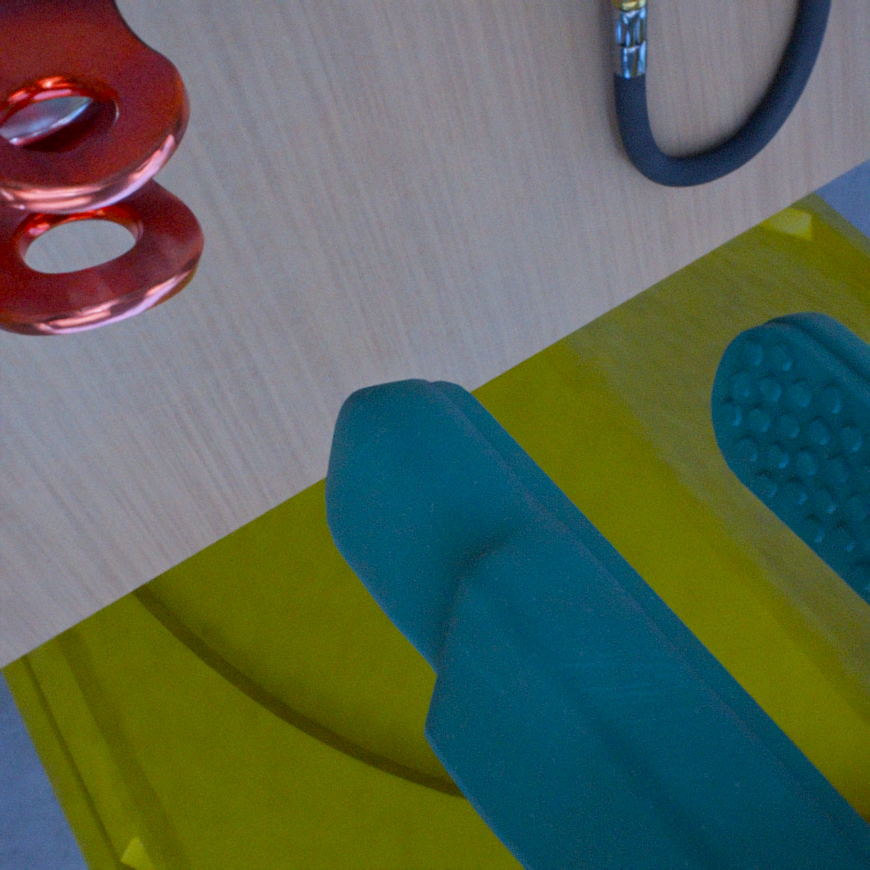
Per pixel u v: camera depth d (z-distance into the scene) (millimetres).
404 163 509
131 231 200
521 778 119
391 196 517
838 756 660
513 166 535
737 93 566
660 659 115
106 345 499
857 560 158
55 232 458
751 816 103
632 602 120
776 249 1366
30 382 493
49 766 1151
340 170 498
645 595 122
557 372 813
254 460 573
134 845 1053
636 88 514
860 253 1437
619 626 117
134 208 199
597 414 791
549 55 508
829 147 616
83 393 508
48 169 173
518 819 121
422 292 556
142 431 534
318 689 952
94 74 186
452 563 130
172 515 571
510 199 546
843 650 700
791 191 623
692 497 761
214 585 1049
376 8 460
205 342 520
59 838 2237
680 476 775
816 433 160
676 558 741
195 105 452
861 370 158
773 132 572
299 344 543
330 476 148
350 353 559
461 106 504
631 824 106
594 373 835
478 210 542
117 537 564
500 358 604
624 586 122
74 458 526
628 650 115
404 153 506
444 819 828
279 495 594
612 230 585
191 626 1067
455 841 820
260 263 508
